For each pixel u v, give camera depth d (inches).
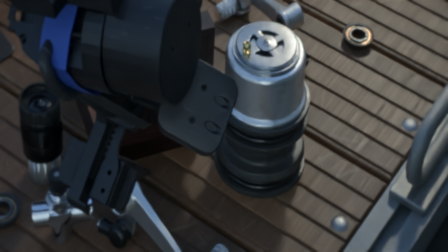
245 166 39.93
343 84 44.61
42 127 38.45
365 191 40.73
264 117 38.40
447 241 41.29
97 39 26.07
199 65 28.67
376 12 47.82
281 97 38.03
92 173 31.02
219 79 28.69
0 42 44.97
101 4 25.75
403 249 38.89
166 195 40.56
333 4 48.06
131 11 25.89
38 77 44.09
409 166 39.01
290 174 40.22
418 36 46.86
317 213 39.90
